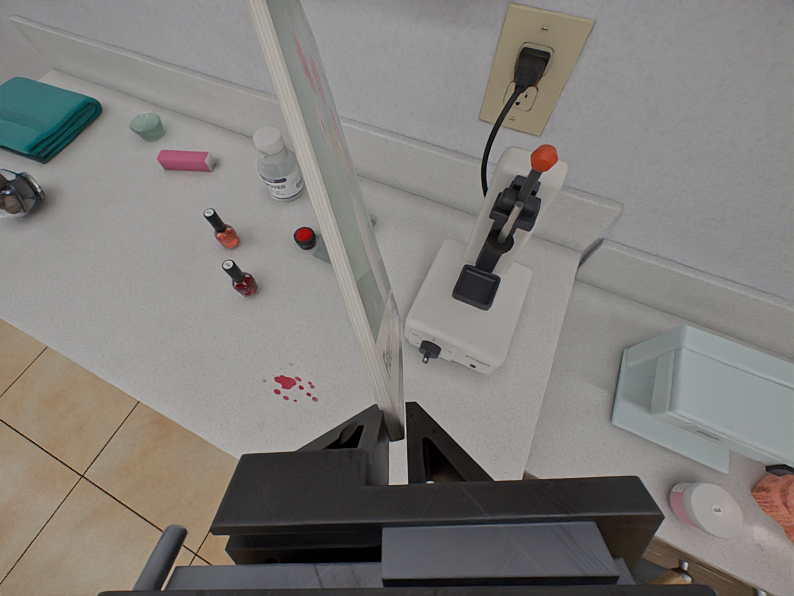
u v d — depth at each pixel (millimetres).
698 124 334
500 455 401
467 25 350
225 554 1096
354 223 161
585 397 495
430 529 63
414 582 58
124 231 559
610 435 472
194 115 672
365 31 402
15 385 1353
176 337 475
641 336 534
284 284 509
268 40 101
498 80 377
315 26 424
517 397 429
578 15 305
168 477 1197
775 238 392
